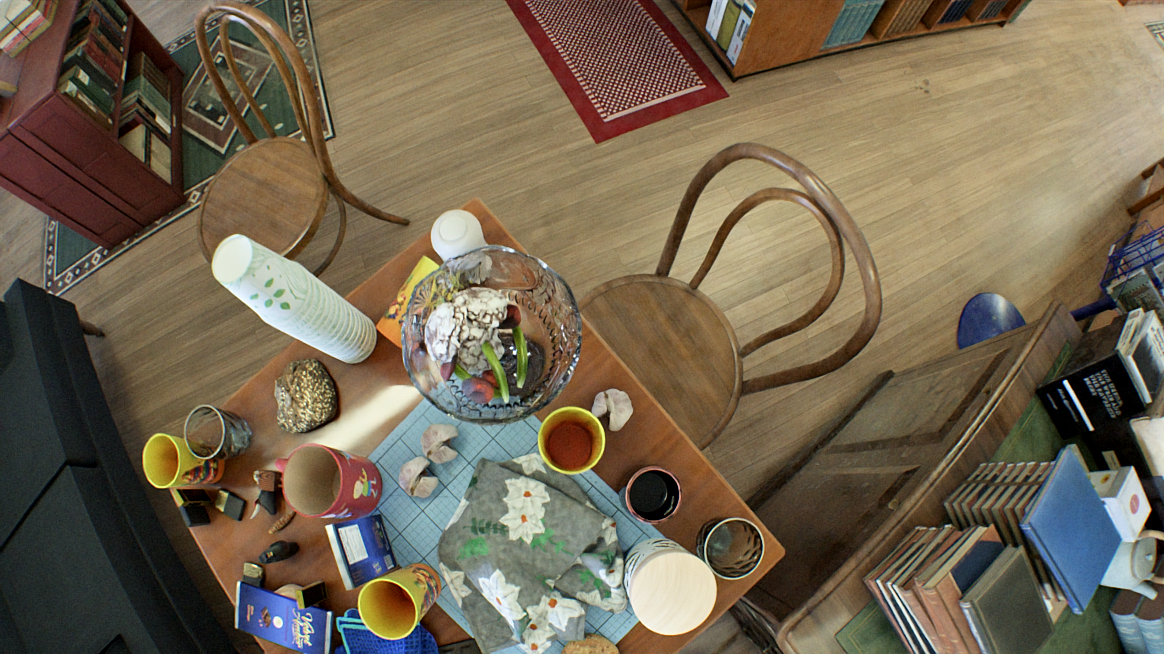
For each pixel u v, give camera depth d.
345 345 0.692
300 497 0.622
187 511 0.650
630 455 0.734
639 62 1.820
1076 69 1.975
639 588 0.554
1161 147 1.866
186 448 0.629
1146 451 0.547
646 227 1.639
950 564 0.492
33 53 1.010
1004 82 1.889
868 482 0.902
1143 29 2.233
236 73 1.008
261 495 0.687
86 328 1.430
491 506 0.685
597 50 1.836
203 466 0.660
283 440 0.735
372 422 0.745
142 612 0.892
